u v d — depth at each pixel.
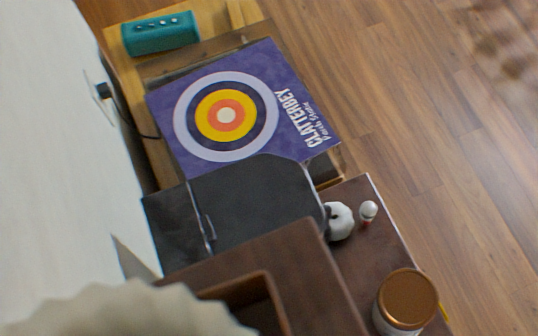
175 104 1.185
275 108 1.185
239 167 0.780
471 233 1.969
